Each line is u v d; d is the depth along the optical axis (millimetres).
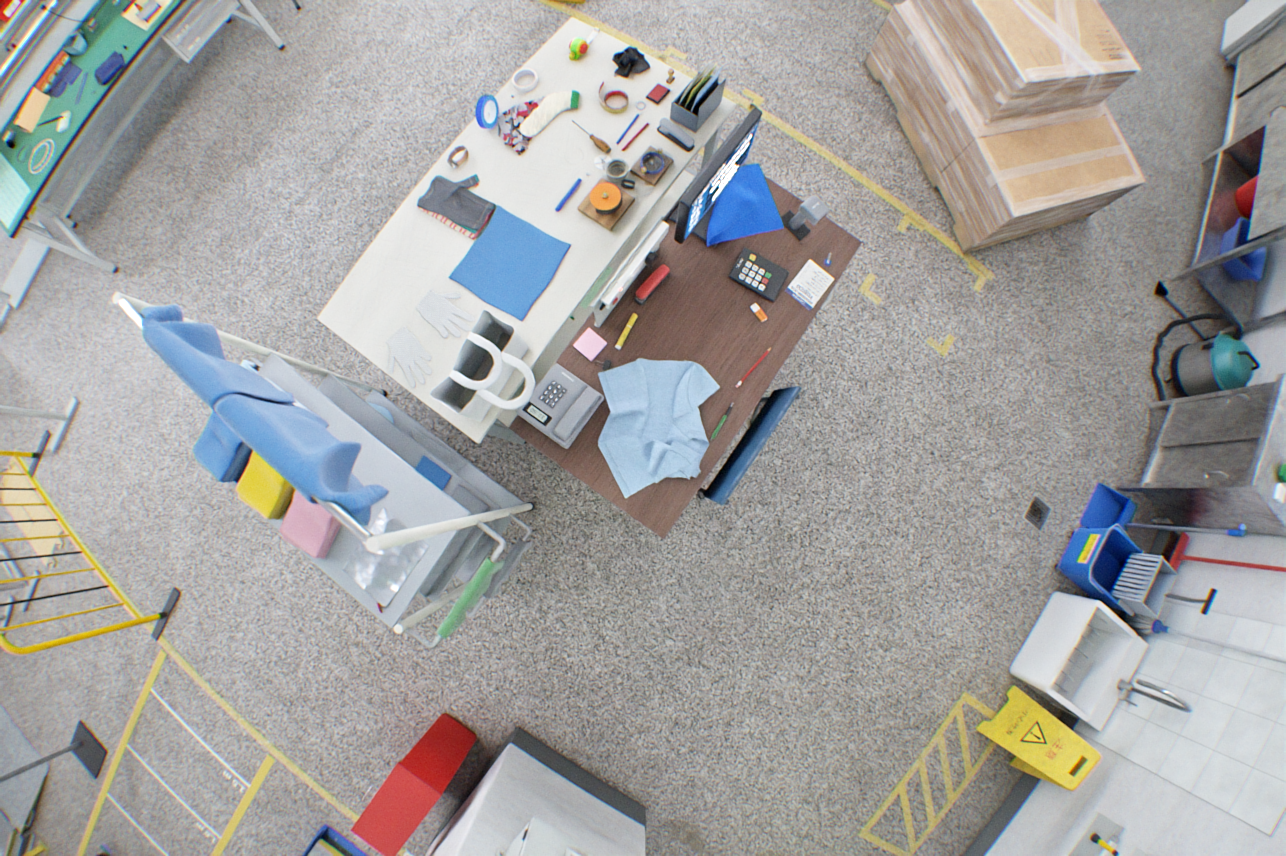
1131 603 2082
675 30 2733
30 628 2450
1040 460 2535
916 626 2472
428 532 1211
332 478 1086
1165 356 2583
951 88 2202
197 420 2559
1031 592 2480
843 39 2733
